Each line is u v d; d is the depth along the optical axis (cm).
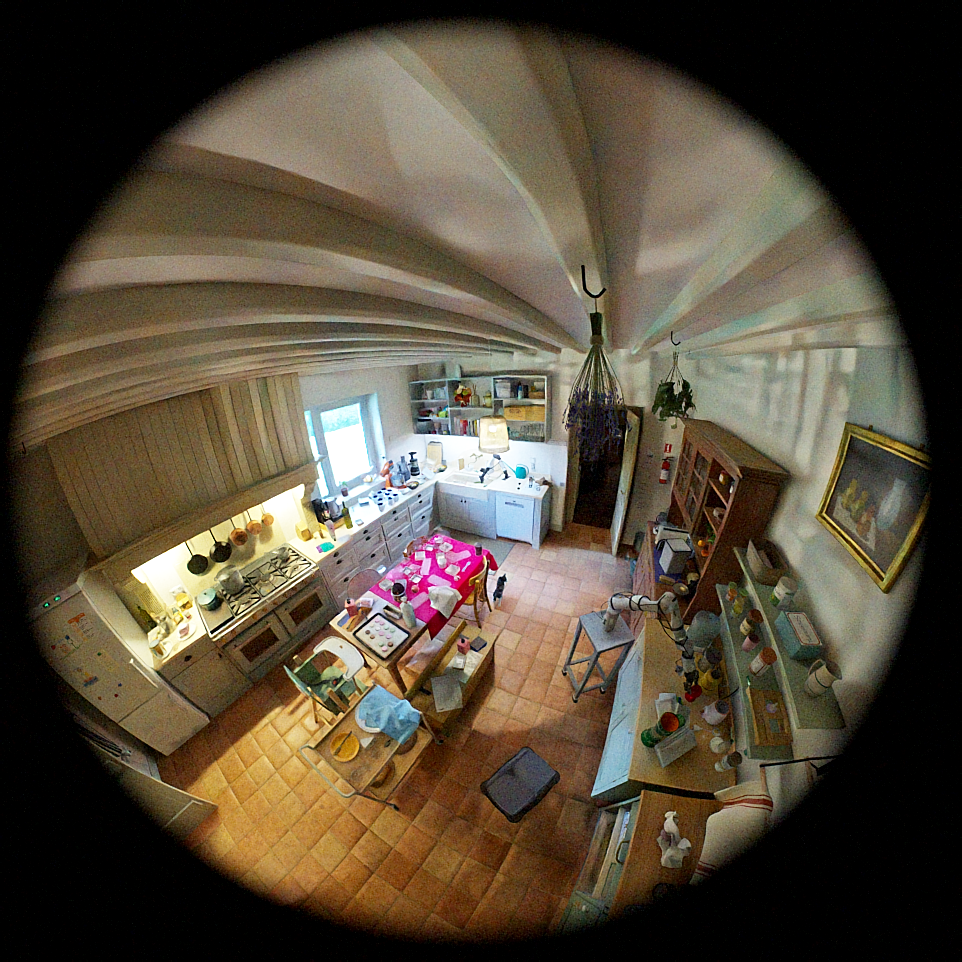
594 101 9.9
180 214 11.5
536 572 350.4
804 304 32.4
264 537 259.0
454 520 461.2
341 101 9.4
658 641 142.8
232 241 18.7
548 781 97.4
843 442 49.6
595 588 308.6
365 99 9.8
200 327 39.0
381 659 168.5
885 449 29.5
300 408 230.3
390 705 130.5
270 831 73.8
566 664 201.0
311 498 314.4
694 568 191.3
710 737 75.9
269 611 206.8
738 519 114.0
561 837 85.5
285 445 222.9
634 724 104.5
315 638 256.7
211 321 38.6
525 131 11.4
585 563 354.8
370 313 74.0
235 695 169.0
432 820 103.6
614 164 18.3
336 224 27.7
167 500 133.6
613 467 681.2
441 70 5.9
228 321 42.7
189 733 114.8
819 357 60.6
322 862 64.5
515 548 404.1
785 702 49.9
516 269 61.0
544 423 383.7
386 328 121.6
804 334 56.5
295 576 237.1
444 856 80.0
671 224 28.4
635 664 153.2
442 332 162.1
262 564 252.4
